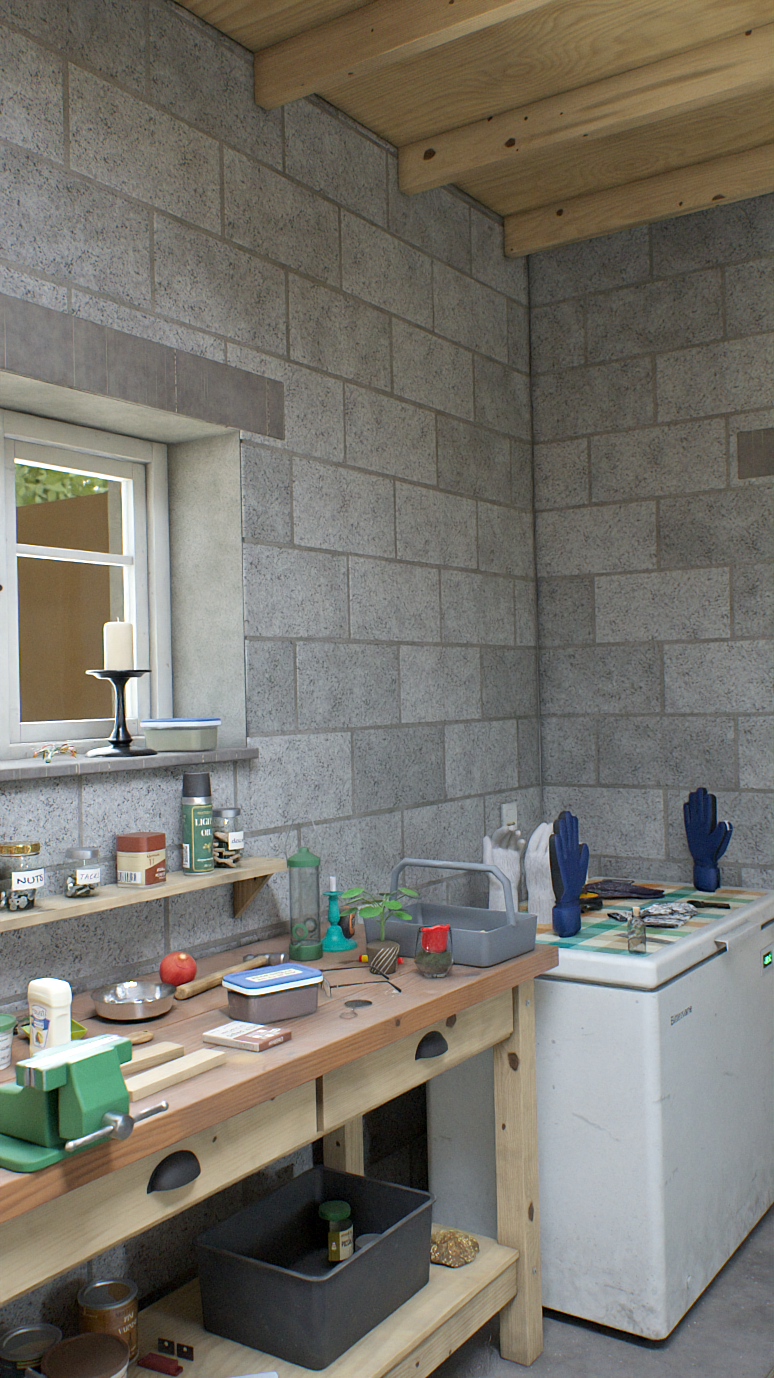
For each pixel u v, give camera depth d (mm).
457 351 3532
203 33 2645
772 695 3477
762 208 3489
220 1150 1767
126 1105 1471
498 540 3710
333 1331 2114
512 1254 2508
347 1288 2148
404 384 3287
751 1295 2793
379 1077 2111
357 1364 2111
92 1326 2105
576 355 3827
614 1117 2594
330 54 2654
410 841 3251
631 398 3722
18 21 2221
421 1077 2224
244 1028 1951
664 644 3665
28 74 2236
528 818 3825
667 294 3654
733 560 3541
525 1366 2523
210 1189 1747
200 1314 2295
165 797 2483
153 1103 1644
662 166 3444
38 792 2210
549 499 3882
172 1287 2465
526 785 3824
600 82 2943
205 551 2783
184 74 2588
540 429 3900
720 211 3559
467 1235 2543
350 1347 2167
